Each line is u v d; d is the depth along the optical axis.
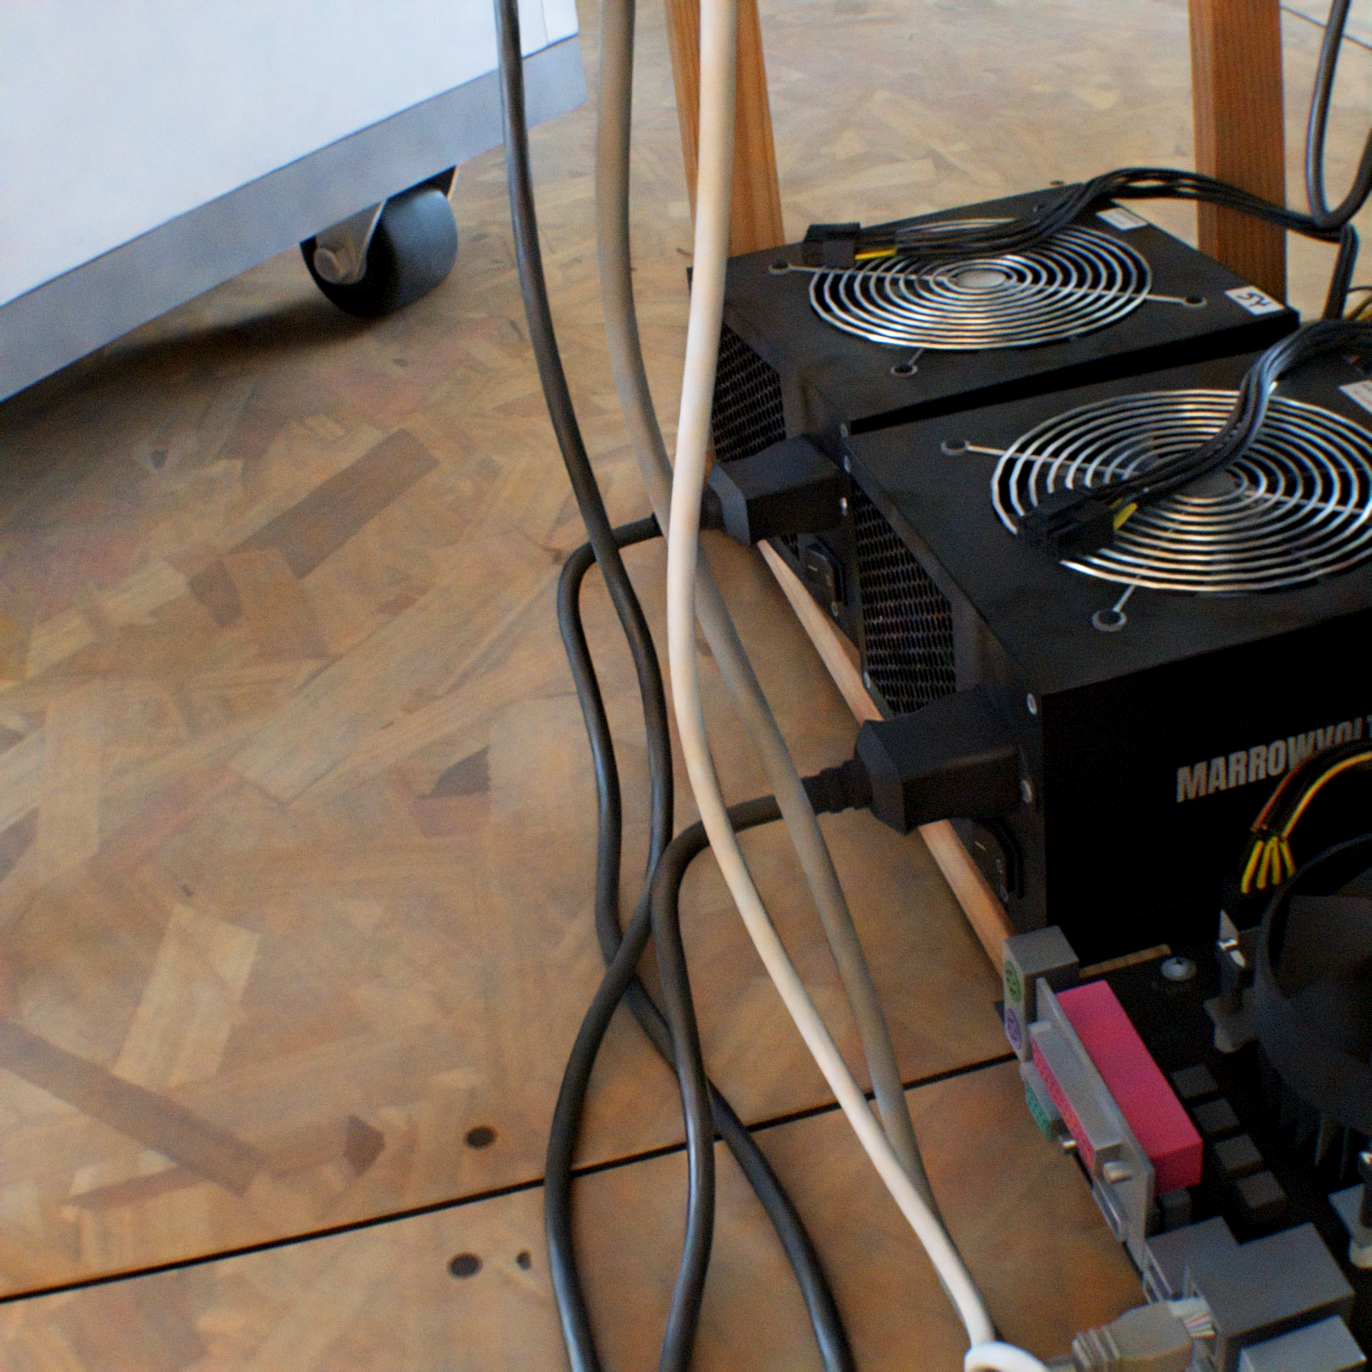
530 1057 0.565
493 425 0.919
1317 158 0.598
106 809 0.695
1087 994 0.453
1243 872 0.490
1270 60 0.741
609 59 0.369
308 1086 0.564
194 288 0.834
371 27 0.873
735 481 0.629
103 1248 0.517
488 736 0.704
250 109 0.831
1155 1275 0.407
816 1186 0.510
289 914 0.633
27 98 0.739
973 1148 0.514
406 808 0.674
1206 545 0.531
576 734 0.699
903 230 0.726
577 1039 0.551
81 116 0.762
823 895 0.442
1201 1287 0.376
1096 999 0.451
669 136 1.257
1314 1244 0.380
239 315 1.086
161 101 0.792
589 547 0.625
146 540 0.868
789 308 0.682
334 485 0.888
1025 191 1.099
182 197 0.815
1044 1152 0.509
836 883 0.443
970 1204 0.497
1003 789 0.498
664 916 0.490
